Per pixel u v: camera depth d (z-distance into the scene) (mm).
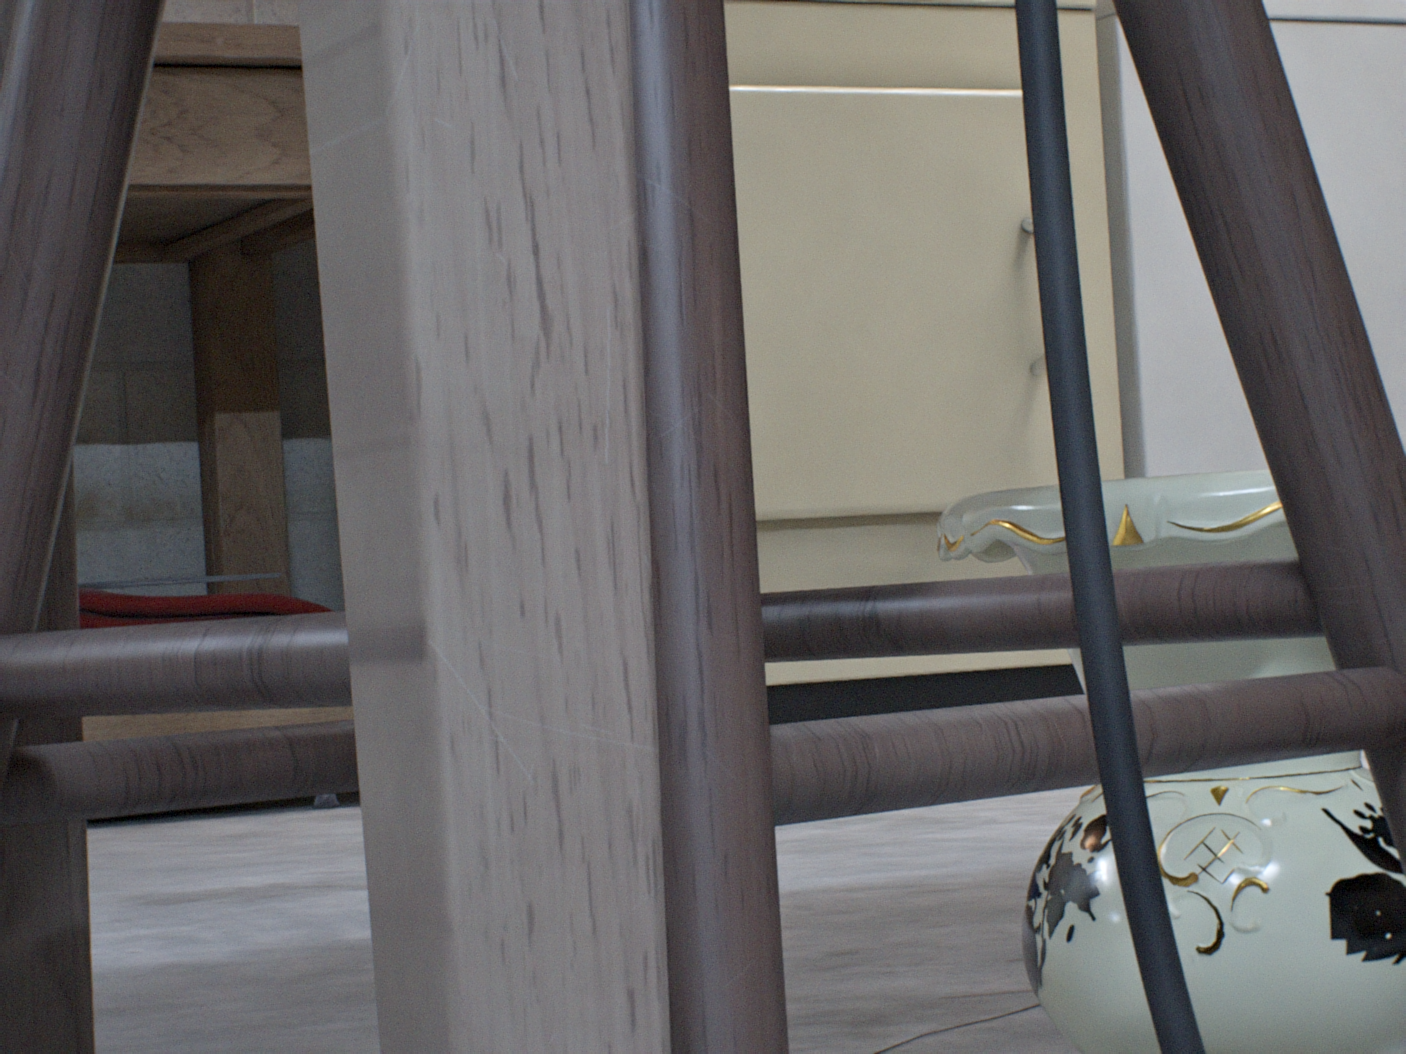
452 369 544
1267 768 1040
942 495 3817
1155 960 495
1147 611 842
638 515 558
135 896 2537
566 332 553
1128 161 4024
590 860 552
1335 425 791
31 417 786
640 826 556
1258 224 791
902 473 3795
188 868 2822
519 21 551
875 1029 1468
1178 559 1023
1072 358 501
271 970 1899
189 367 4300
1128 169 4023
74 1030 873
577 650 552
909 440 3802
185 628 729
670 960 600
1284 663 1034
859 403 3775
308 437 4364
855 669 3795
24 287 785
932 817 2895
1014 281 3874
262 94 3661
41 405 787
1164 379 4031
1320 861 1017
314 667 691
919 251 3820
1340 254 802
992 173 3869
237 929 2187
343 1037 1559
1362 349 796
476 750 543
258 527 4240
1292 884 1012
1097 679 498
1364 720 772
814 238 3760
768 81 3783
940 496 3816
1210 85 792
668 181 639
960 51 3897
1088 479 500
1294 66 4139
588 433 554
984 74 3910
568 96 555
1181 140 799
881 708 3832
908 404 3803
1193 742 723
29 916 868
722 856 605
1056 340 502
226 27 3603
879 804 652
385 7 543
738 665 617
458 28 546
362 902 2346
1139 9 799
